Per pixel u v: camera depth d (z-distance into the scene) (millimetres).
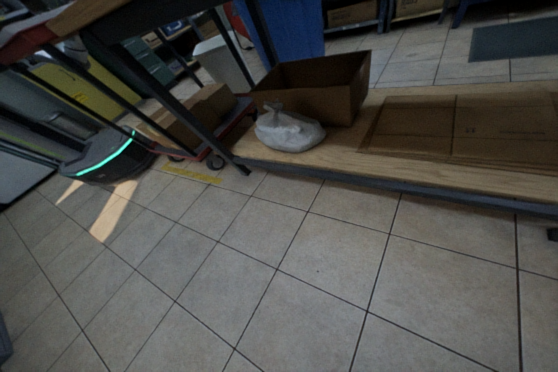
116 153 1180
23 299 947
